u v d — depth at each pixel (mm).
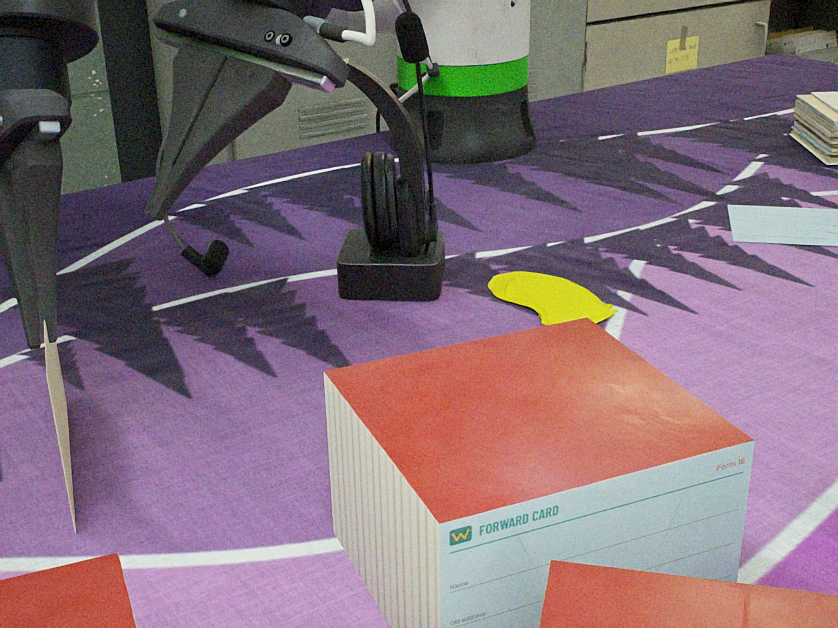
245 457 616
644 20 2491
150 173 2233
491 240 914
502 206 990
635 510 439
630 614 354
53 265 569
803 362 707
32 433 643
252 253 897
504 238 918
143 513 568
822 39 3008
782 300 795
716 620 351
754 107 1291
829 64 1490
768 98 1328
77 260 890
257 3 597
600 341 535
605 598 361
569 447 448
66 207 1009
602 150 1143
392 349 734
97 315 792
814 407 655
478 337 748
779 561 523
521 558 424
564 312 773
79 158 2143
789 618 351
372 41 563
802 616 352
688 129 1210
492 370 510
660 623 350
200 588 513
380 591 490
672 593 363
